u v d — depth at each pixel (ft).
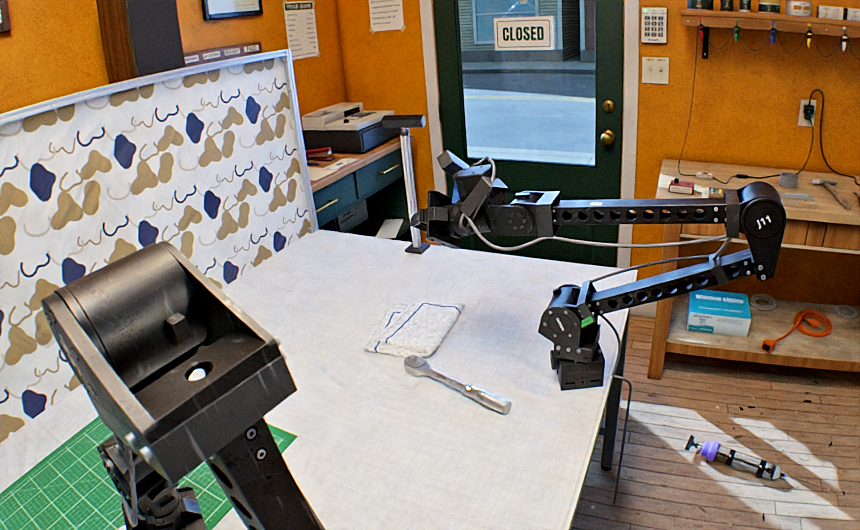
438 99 8.008
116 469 1.398
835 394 5.874
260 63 4.508
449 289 4.233
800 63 5.922
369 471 2.429
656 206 2.490
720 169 6.497
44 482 2.017
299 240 5.290
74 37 3.934
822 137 6.150
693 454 5.324
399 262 4.733
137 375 0.739
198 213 3.995
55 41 3.737
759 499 4.578
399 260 4.772
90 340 0.628
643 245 2.475
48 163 2.638
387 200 8.670
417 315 3.777
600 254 8.024
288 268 4.672
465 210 2.818
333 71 8.167
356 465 2.465
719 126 6.638
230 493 0.740
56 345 2.721
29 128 2.472
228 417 0.681
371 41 8.033
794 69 5.981
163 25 4.170
